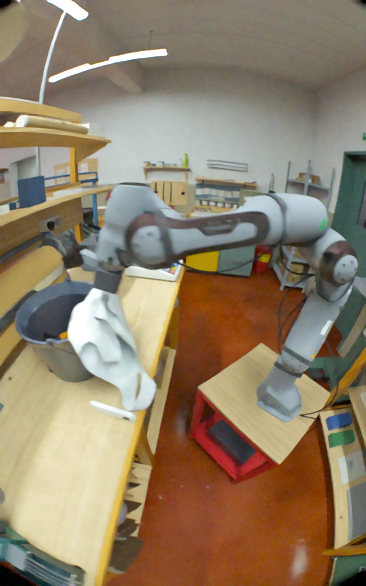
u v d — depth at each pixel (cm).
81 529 18.9
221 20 75.6
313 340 51.3
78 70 121.9
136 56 117.2
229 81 208.0
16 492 20.6
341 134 164.8
